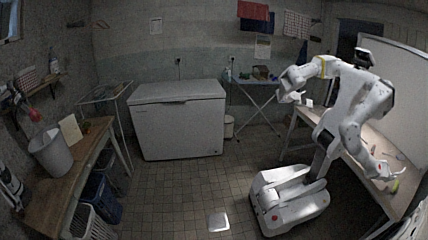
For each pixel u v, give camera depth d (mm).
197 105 1504
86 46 1275
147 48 1654
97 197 810
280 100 1082
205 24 1648
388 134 948
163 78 1910
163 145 1675
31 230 298
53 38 686
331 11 1564
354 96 612
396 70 754
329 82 2168
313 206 918
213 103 1526
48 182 495
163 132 1587
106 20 1302
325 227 1037
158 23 1515
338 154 771
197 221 1196
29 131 538
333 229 995
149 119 1474
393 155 725
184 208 1302
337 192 1362
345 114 678
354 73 595
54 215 359
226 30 1732
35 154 402
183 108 1490
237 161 1871
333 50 1854
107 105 1901
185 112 1518
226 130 2143
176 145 1709
